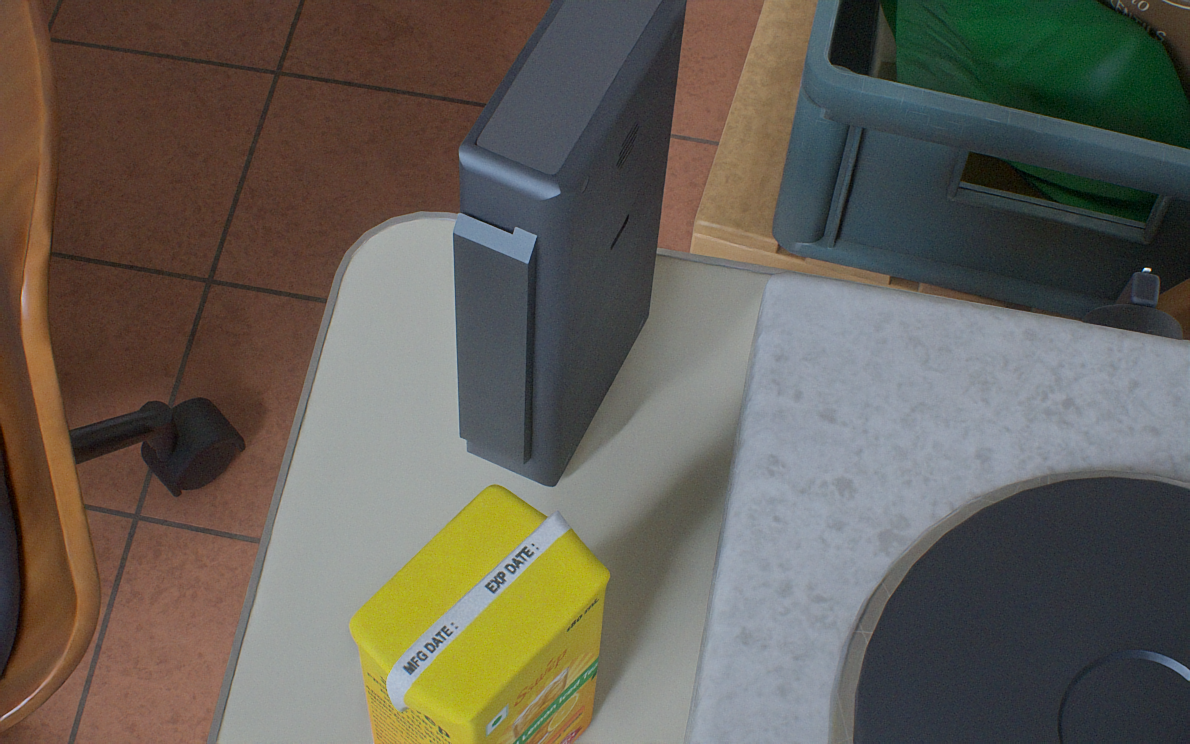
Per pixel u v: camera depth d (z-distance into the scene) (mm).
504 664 506
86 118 1616
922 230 990
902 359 589
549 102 515
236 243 1563
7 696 890
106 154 1599
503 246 523
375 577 630
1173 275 972
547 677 532
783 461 571
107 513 1446
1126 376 589
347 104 1632
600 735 607
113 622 1404
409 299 679
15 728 1361
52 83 767
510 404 590
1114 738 525
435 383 664
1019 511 555
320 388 661
